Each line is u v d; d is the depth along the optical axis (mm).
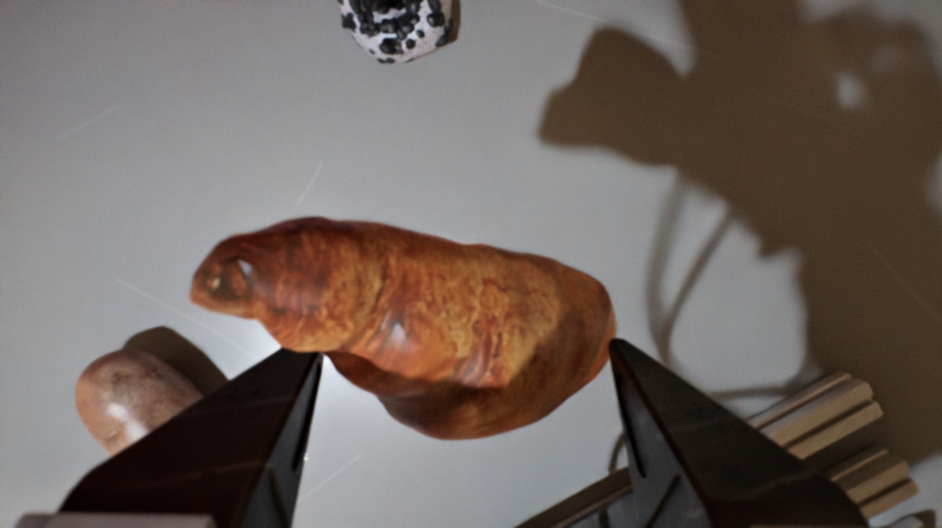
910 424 412
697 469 89
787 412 396
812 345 403
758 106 379
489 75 375
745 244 392
